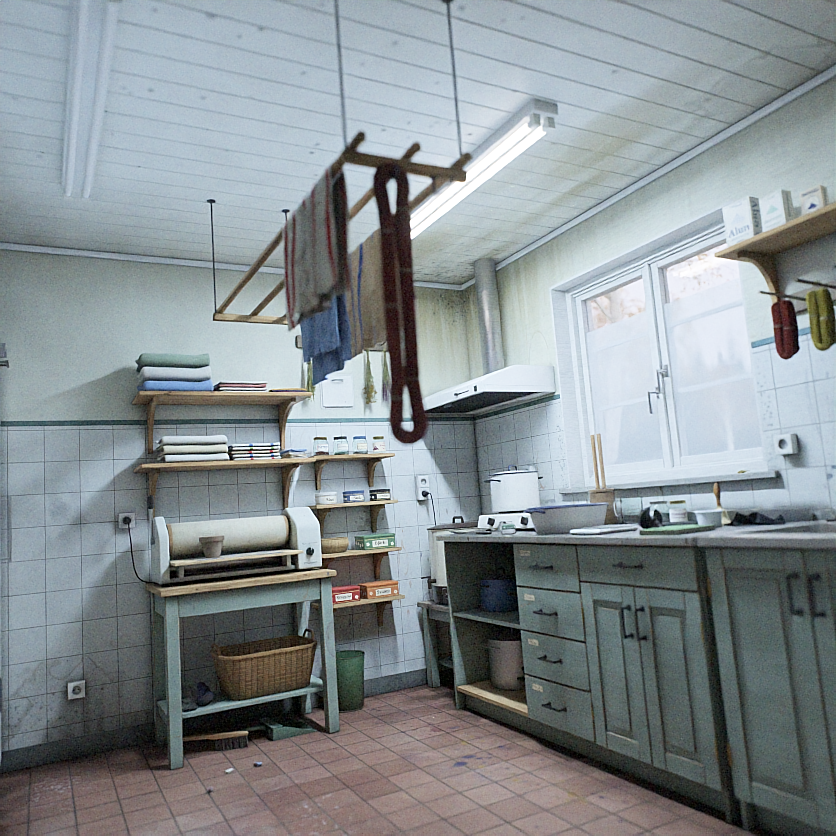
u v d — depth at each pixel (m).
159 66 2.168
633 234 3.270
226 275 3.875
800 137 2.551
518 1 2.001
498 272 4.230
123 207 3.105
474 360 4.471
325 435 4.010
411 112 2.525
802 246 2.548
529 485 3.598
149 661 3.428
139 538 3.485
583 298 3.768
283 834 2.295
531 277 3.948
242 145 2.663
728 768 2.170
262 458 3.559
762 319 2.691
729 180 2.814
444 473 4.332
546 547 2.881
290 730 3.299
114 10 1.809
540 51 2.233
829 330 2.282
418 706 3.642
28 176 2.775
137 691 3.385
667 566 2.326
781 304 2.426
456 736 3.131
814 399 2.514
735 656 2.107
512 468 4.122
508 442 4.155
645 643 2.414
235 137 2.603
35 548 3.273
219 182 2.941
